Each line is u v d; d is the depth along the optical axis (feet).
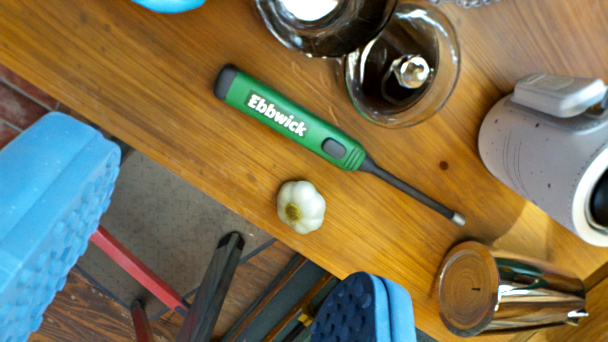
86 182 0.179
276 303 4.427
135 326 3.613
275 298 4.516
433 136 1.200
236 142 1.145
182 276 3.960
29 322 0.178
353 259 1.422
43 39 0.952
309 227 1.185
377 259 1.434
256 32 0.992
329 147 1.089
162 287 2.991
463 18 1.022
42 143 0.174
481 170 1.281
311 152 1.186
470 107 1.160
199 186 1.206
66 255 0.195
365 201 1.297
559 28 1.067
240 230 3.743
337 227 1.340
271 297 4.569
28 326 0.179
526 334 3.730
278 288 4.527
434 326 1.662
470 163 1.263
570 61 1.116
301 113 1.054
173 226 3.644
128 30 0.955
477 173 1.286
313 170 1.218
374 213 1.326
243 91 1.004
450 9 1.007
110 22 0.943
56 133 0.181
